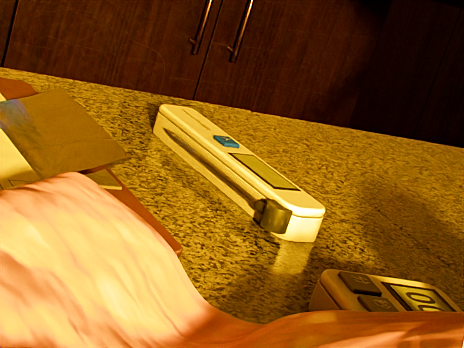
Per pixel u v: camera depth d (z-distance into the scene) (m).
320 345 0.281
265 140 0.640
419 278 0.476
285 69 2.111
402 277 0.470
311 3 2.070
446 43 3.080
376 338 0.275
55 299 0.303
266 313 0.384
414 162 0.710
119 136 0.549
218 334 0.347
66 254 0.325
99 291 0.323
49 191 0.352
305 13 2.074
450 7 3.027
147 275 0.348
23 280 0.299
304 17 2.077
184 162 0.540
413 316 0.289
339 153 0.667
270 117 0.707
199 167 0.531
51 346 0.287
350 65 2.182
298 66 2.123
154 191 0.480
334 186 0.585
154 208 0.457
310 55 2.124
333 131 0.726
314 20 2.091
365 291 0.384
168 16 1.939
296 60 2.114
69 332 0.298
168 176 0.508
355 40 2.160
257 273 0.420
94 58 1.907
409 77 3.072
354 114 3.038
